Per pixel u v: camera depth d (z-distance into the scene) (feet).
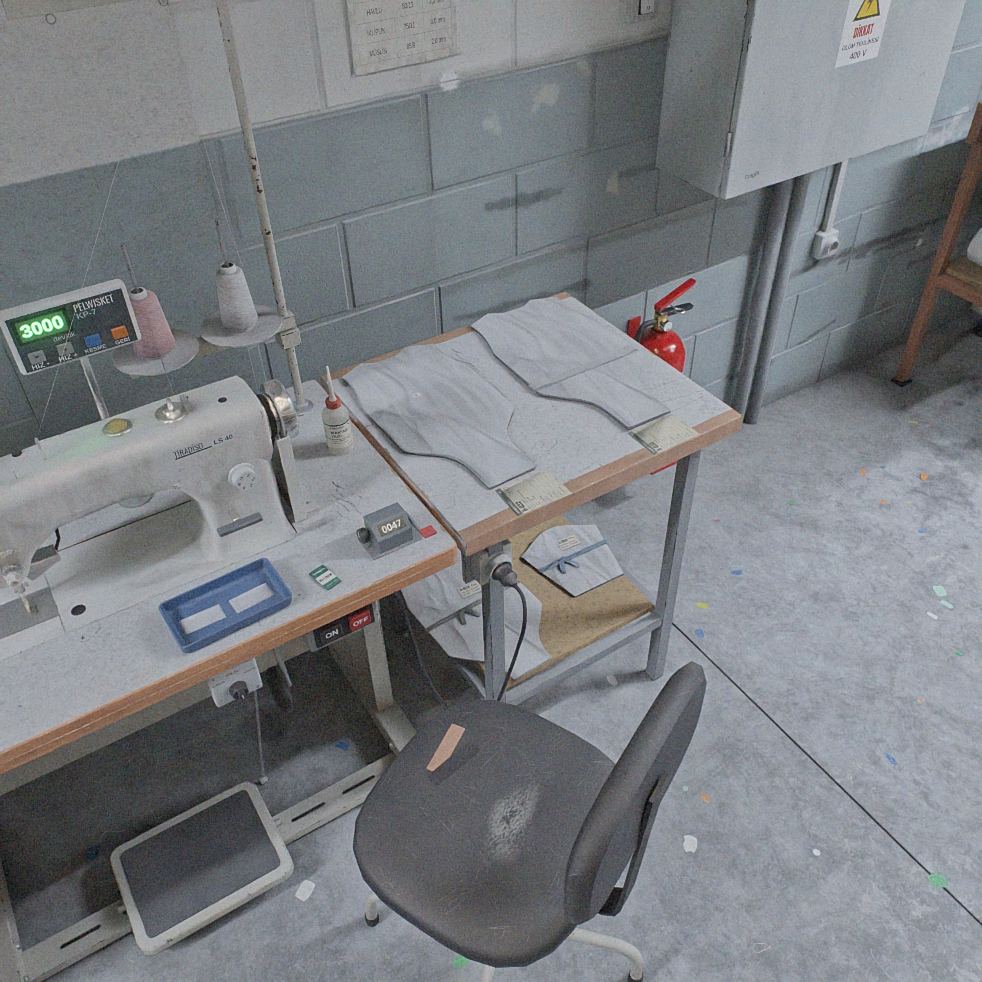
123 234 5.022
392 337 6.436
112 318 4.234
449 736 4.769
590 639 6.312
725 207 7.550
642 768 3.299
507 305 6.854
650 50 6.254
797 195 7.757
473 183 6.093
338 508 4.854
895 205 8.848
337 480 5.027
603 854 3.143
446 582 6.704
